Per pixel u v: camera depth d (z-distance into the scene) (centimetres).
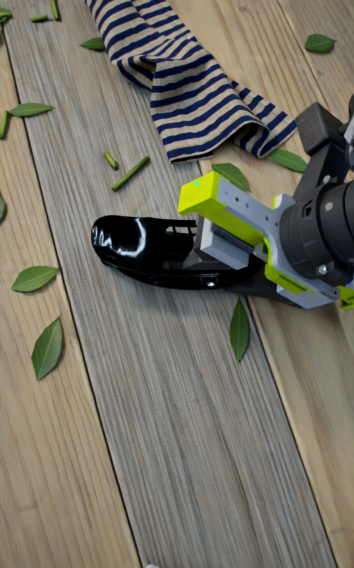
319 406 59.0
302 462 57.6
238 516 55.2
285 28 73.9
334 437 58.1
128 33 69.8
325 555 54.4
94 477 55.7
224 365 59.8
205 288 61.4
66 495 55.0
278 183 66.7
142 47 70.3
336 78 71.9
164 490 55.6
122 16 70.1
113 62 68.0
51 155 66.2
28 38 71.3
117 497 55.2
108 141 67.2
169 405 58.2
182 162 66.7
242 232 51.5
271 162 67.5
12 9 72.7
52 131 67.2
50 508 54.5
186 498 55.5
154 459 56.5
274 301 62.2
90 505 54.8
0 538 53.3
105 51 71.2
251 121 64.7
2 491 54.7
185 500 55.5
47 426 56.9
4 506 54.3
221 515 55.2
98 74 70.0
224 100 66.6
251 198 50.5
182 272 59.4
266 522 55.2
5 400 57.5
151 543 54.0
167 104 67.8
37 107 67.8
